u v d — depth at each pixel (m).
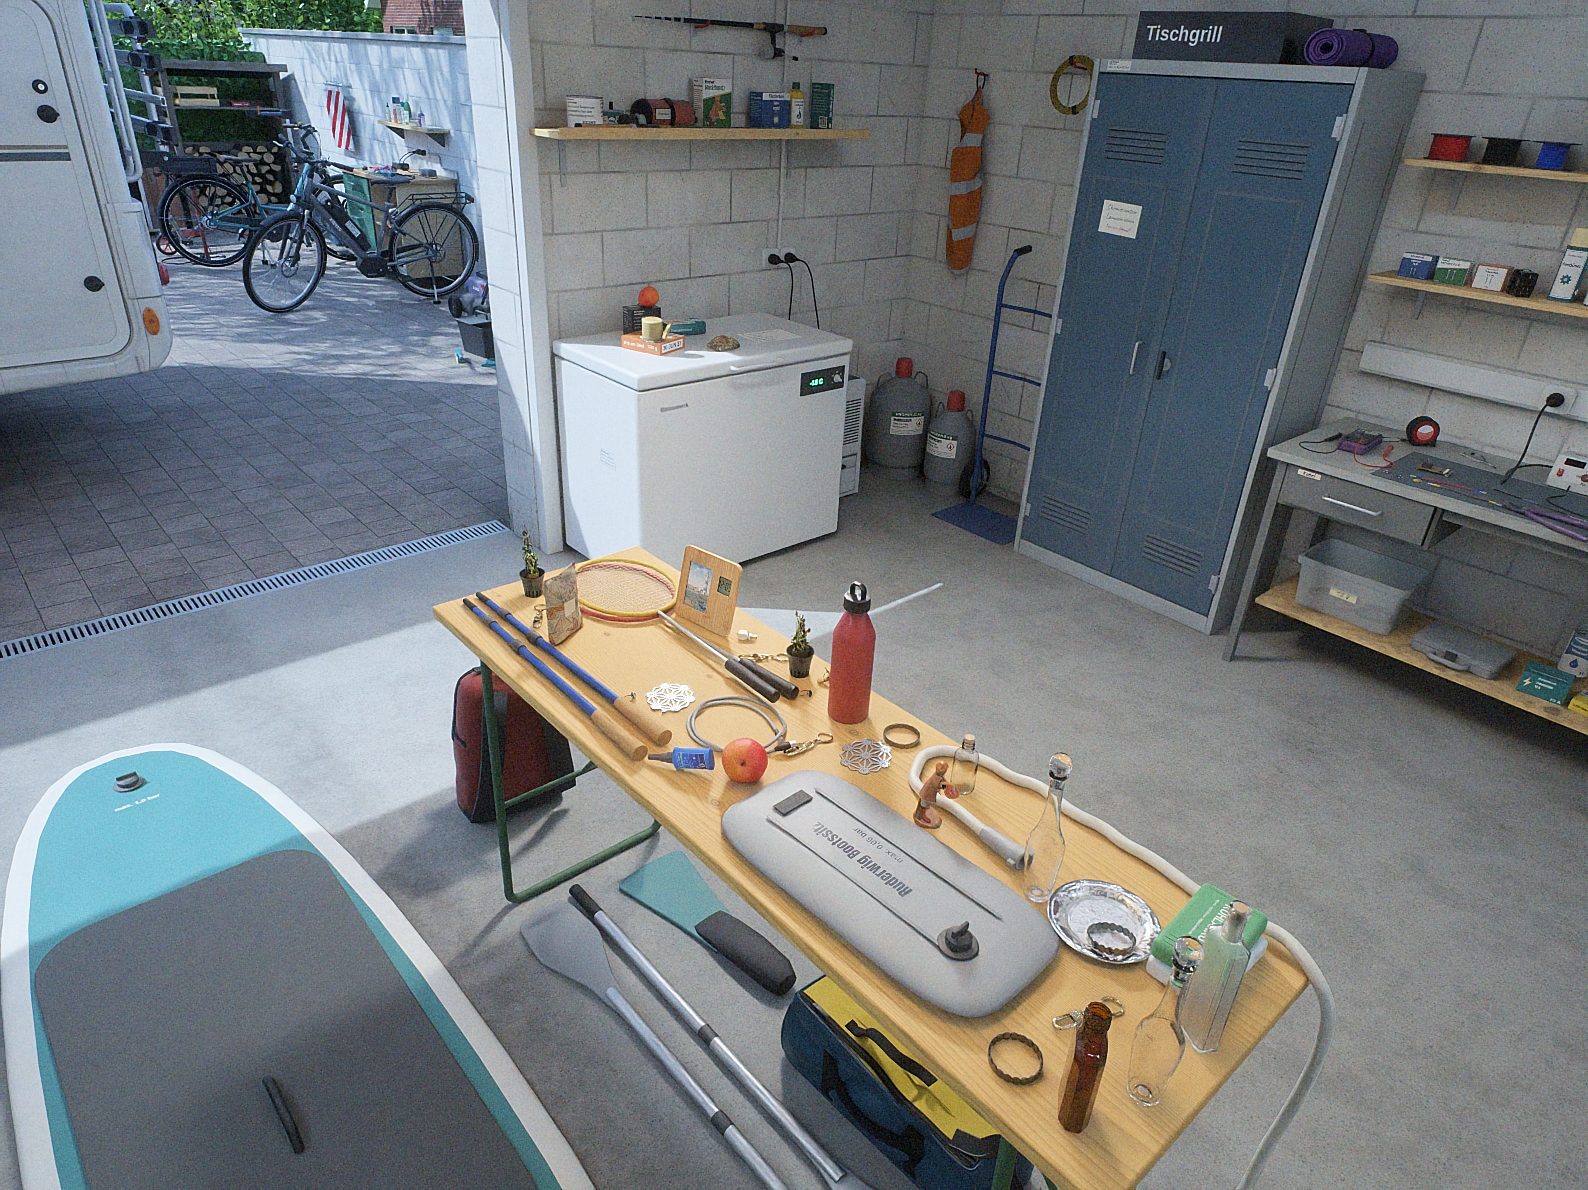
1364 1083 2.042
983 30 4.185
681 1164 1.820
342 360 6.307
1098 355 3.703
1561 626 3.231
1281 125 3.027
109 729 2.866
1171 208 3.347
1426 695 3.391
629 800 2.706
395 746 2.863
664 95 3.650
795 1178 1.808
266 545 3.956
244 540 3.986
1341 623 3.397
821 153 4.225
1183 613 3.741
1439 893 2.544
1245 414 3.352
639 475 3.466
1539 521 2.702
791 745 1.663
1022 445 4.407
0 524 4.003
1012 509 4.675
